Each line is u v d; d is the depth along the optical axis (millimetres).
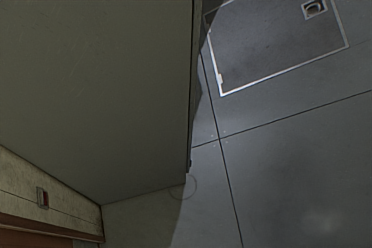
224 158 779
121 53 281
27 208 476
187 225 807
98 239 851
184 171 705
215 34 829
